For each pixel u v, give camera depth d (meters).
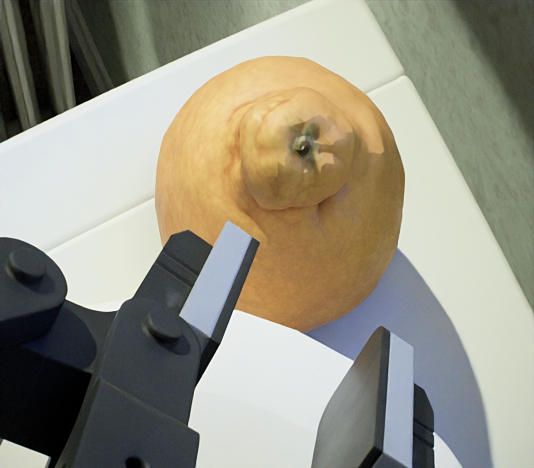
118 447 0.084
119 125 0.280
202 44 0.680
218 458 0.177
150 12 0.792
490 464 0.265
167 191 0.228
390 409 0.132
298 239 0.213
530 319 0.282
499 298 0.282
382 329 0.152
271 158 0.199
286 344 0.189
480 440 0.267
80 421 0.092
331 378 0.188
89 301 0.262
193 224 0.220
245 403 0.181
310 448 0.180
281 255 0.214
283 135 0.199
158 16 0.771
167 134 0.238
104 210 0.271
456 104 0.371
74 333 0.111
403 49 0.395
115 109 0.282
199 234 0.219
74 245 0.267
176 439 0.090
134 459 0.085
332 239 0.215
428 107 0.395
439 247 0.284
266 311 0.226
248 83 0.222
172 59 0.782
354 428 0.136
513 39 0.315
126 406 0.089
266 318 0.228
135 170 0.277
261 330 0.189
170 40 0.764
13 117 1.172
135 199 0.274
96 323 0.115
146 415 0.090
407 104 0.298
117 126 0.280
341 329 0.271
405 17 0.382
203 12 0.647
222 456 0.177
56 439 0.111
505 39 0.320
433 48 0.371
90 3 1.046
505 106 0.337
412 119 0.297
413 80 0.398
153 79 0.287
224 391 0.181
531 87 0.316
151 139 0.281
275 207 0.205
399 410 0.133
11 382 0.106
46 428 0.110
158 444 0.088
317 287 0.222
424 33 0.373
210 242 0.217
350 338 0.271
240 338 0.188
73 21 1.140
